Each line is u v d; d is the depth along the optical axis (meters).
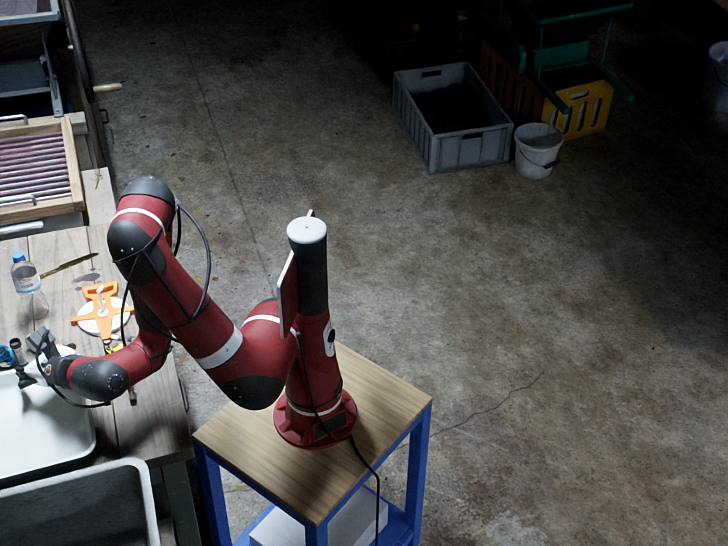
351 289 3.599
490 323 3.465
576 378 3.263
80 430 2.071
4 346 2.243
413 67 4.776
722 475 2.966
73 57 3.664
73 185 2.695
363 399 2.260
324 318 1.951
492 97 4.279
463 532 2.791
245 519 2.817
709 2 4.921
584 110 4.358
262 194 4.059
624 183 4.146
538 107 4.231
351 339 3.393
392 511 2.671
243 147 4.333
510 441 3.049
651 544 2.776
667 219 3.952
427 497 2.882
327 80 4.808
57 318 2.342
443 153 4.124
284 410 2.217
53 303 2.383
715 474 2.969
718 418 3.139
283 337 1.856
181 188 4.083
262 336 1.891
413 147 4.351
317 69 4.892
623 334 3.431
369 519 2.535
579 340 3.404
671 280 3.660
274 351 1.879
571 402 3.180
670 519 2.841
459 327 3.447
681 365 3.318
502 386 3.229
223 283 3.617
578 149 4.348
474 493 2.895
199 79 4.793
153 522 1.832
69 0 3.140
